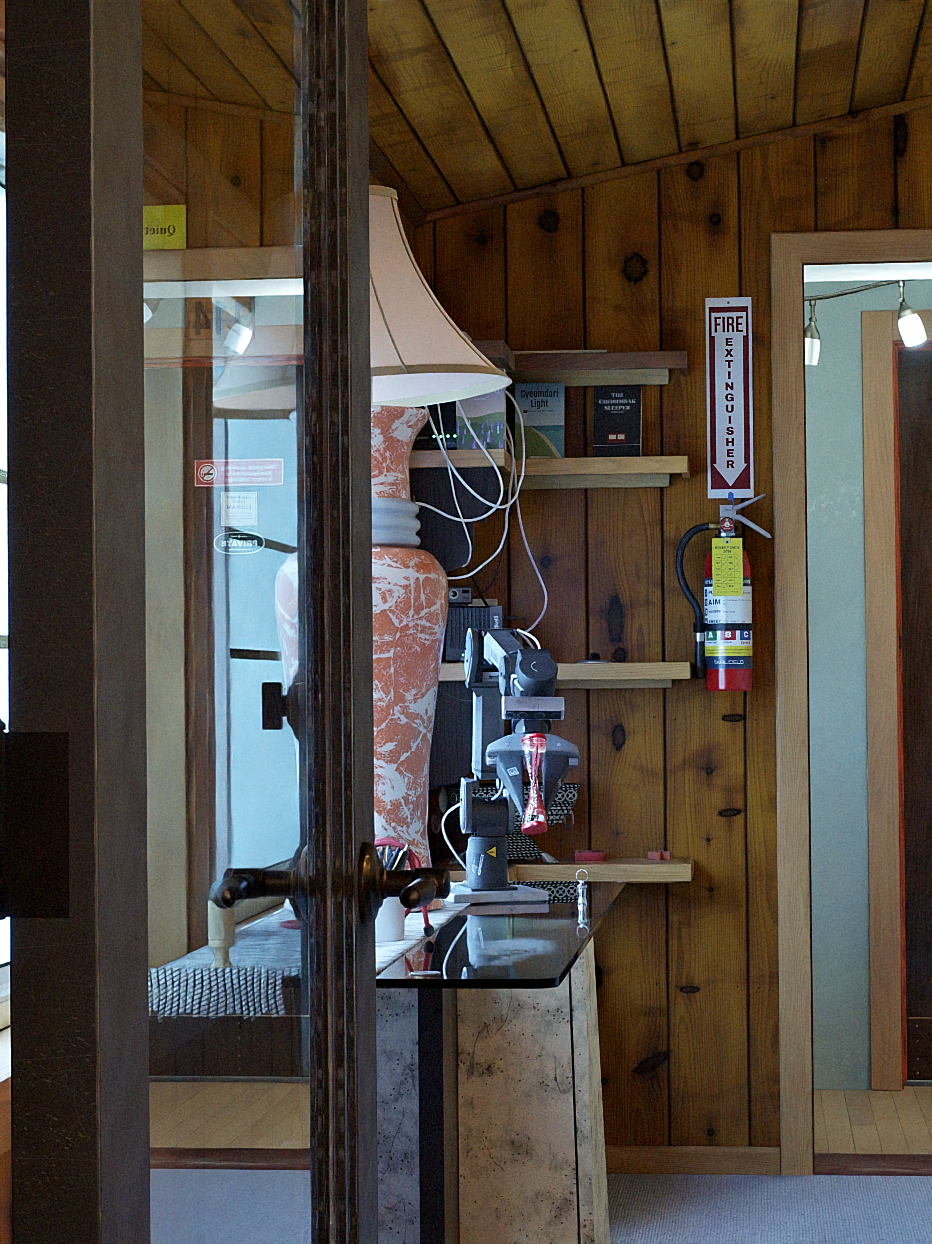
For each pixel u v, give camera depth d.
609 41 5.018
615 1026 6.162
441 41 4.787
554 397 6.162
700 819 6.151
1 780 1.276
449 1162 3.804
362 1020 2.100
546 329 6.210
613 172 6.185
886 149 6.134
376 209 4.179
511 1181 3.898
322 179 2.065
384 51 4.753
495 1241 3.899
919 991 7.459
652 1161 6.133
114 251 1.321
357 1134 2.072
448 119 5.369
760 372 6.155
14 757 1.280
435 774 5.809
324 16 2.069
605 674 6.014
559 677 6.025
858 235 6.120
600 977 6.168
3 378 3.347
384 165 5.565
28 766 1.279
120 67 1.337
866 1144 6.499
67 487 1.280
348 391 2.079
